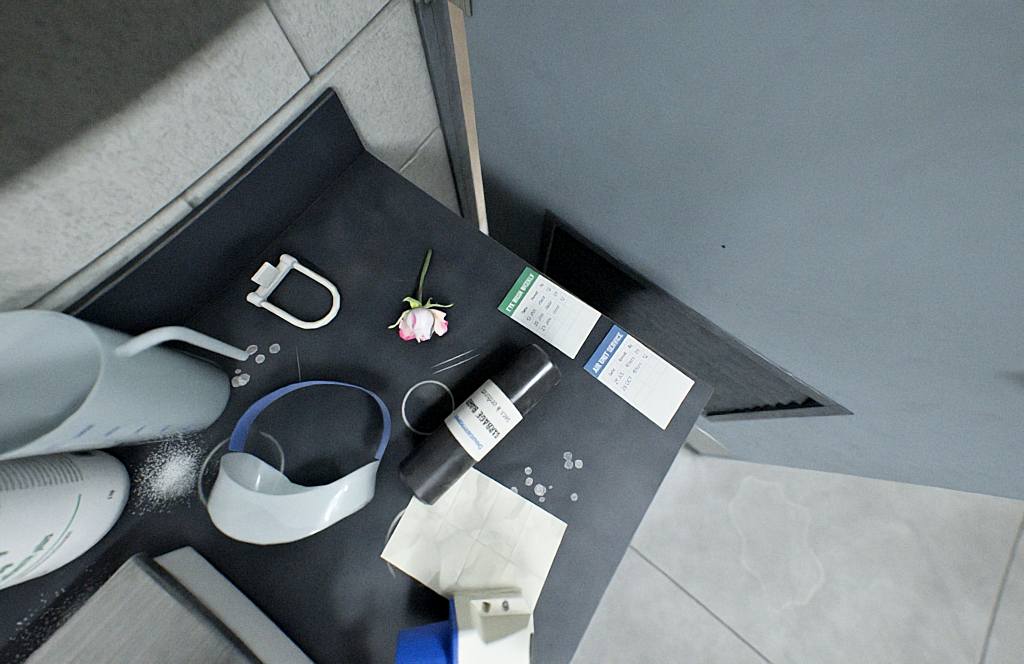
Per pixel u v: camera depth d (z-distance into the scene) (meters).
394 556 0.418
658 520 1.261
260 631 0.378
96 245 0.385
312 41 0.435
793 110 0.348
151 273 0.422
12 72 0.301
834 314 0.490
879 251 0.398
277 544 0.422
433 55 0.573
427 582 0.412
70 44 0.312
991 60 0.275
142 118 0.359
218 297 0.496
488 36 0.500
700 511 1.271
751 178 0.415
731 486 1.293
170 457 0.445
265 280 0.479
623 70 0.414
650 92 0.413
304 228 0.524
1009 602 1.236
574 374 0.475
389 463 0.444
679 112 0.409
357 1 0.454
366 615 0.406
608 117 0.470
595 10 0.389
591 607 0.410
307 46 0.433
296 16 0.411
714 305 0.620
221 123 0.406
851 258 0.420
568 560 0.421
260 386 0.467
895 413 0.568
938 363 0.463
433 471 0.385
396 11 0.502
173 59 0.355
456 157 0.773
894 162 0.337
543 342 0.486
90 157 0.349
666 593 1.209
